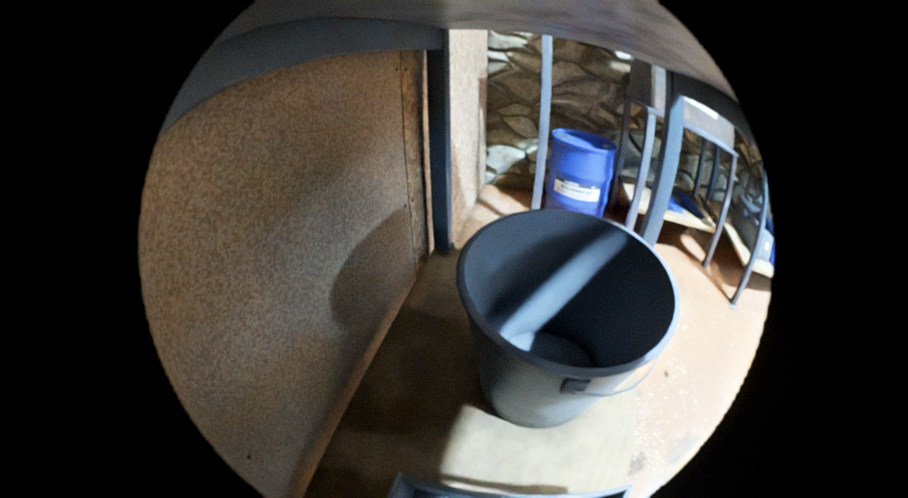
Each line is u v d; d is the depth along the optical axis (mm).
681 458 328
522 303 527
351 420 412
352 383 500
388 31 309
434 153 647
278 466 251
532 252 481
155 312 107
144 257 94
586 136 1185
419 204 720
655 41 176
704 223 923
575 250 473
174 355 126
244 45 117
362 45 270
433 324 595
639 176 910
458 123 920
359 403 442
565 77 1134
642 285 386
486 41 1111
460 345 553
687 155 1104
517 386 304
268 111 235
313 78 285
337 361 447
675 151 472
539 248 479
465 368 511
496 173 1518
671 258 1057
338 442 372
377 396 458
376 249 545
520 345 543
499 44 1123
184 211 156
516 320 542
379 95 445
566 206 1166
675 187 1231
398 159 568
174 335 135
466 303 303
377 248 548
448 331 581
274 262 295
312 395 374
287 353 322
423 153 687
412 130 602
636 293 399
